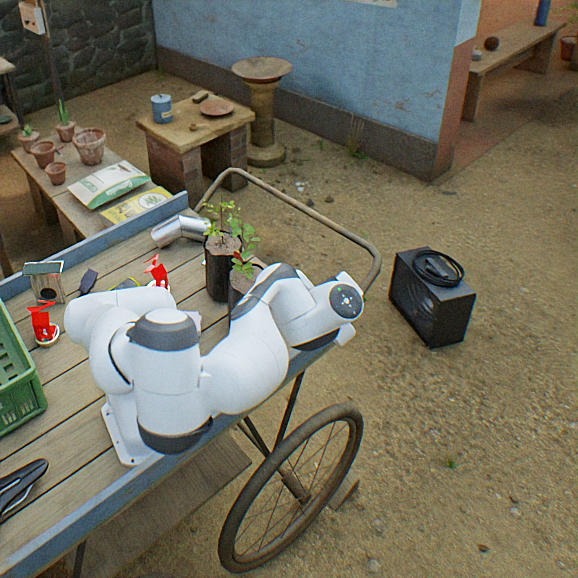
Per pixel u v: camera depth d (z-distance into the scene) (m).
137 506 1.390
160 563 1.513
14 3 4.362
